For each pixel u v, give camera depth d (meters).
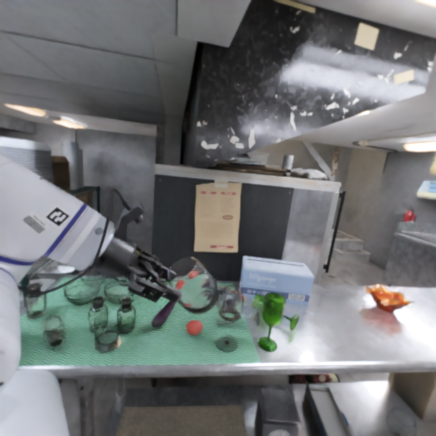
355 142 3.563
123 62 1.041
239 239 1.404
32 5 0.697
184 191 1.302
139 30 0.772
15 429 0.366
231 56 0.827
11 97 2.036
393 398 1.431
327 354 0.874
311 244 1.465
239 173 1.312
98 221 0.374
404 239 3.194
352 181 5.207
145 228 2.600
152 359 0.771
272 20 0.823
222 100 0.857
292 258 1.474
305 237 1.449
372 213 4.639
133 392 1.302
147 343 0.836
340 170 5.334
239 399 1.325
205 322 0.981
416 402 1.344
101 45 0.905
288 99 0.898
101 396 1.531
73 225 0.342
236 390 1.377
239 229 1.390
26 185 0.318
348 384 1.496
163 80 1.207
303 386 1.449
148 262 0.463
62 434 0.397
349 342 0.951
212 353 0.821
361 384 1.506
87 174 2.365
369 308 1.225
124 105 1.893
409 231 3.340
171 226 1.340
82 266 0.365
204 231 1.362
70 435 1.303
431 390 1.278
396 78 0.954
